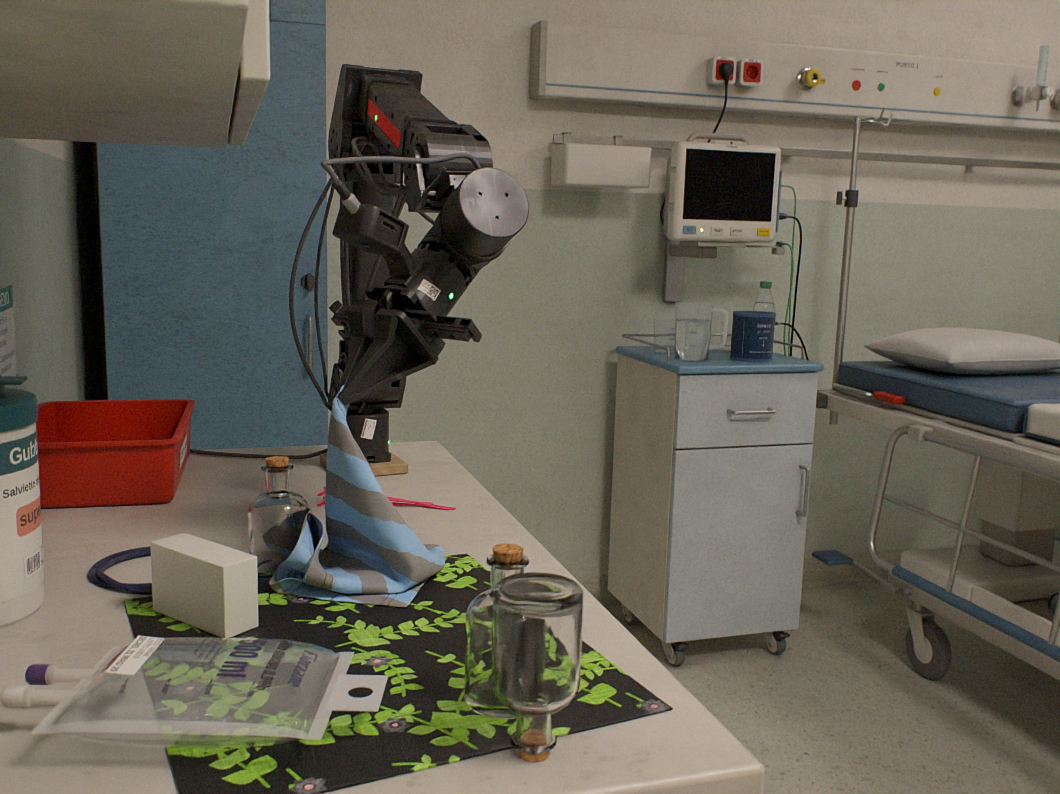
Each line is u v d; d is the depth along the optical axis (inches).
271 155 85.55
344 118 41.80
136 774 20.87
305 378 89.64
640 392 110.47
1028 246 135.80
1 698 22.09
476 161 32.97
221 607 27.38
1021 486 101.83
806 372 105.53
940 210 130.61
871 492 135.01
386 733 22.69
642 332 120.90
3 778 20.59
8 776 20.67
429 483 44.96
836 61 118.74
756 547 107.27
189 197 84.17
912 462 136.19
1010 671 109.27
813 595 130.68
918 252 130.70
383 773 21.04
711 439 103.37
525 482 119.69
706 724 23.65
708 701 100.38
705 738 22.99
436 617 29.47
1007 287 135.93
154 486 40.17
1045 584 101.63
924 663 106.70
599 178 108.23
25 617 28.70
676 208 105.62
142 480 40.01
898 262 130.05
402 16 106.31
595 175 108.04
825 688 103.96
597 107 114.41
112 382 84.85
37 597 29.18
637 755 22.17
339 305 35.11
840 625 120.87
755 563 107.58
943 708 100.25
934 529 139.28
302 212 87.11
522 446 118.79
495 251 32.89
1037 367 107.45
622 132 115.82
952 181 130.40
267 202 86.10
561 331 117.77
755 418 104.51
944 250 131.86
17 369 59.58
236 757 21.51
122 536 36.35
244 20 17.20
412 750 21.99
